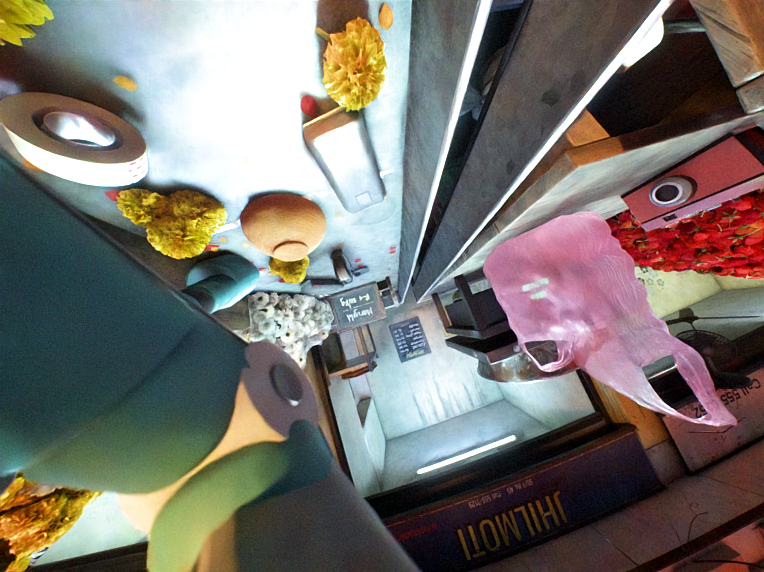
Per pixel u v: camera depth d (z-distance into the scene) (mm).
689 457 1012
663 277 3524
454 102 114
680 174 191
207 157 161
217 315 281
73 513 184
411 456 2286
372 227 368
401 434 2807
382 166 237
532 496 1036
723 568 643
